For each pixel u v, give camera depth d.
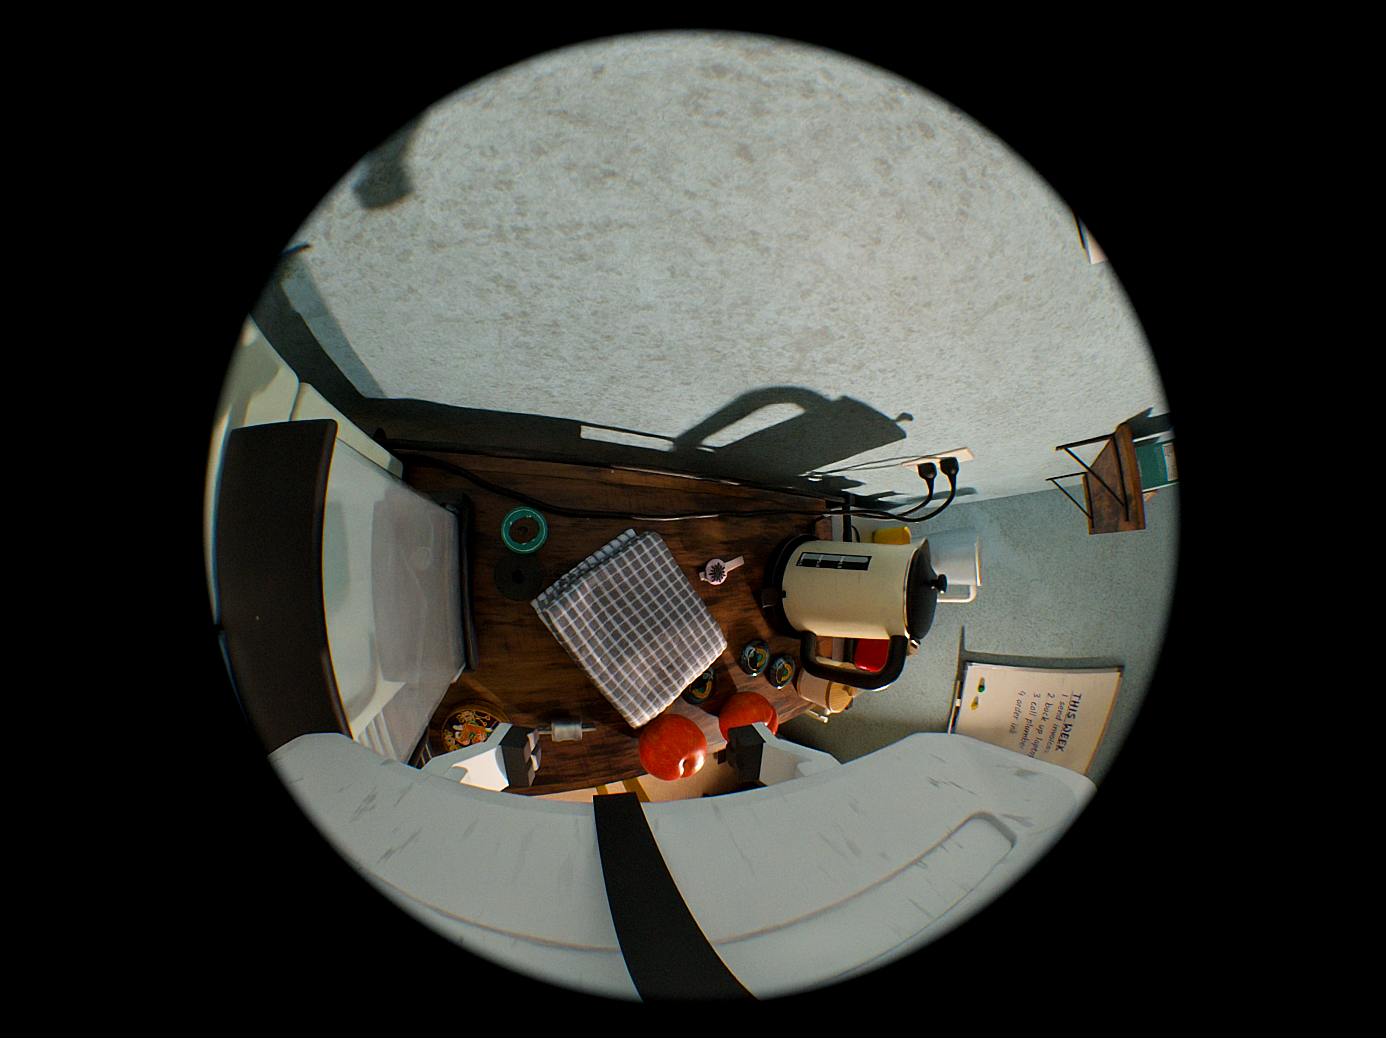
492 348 0.160
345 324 0.086
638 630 0.269
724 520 0.416
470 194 0.055
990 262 0.070
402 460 0.221
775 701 0.428
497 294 0.116
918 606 0.267
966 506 0.751
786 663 0.436
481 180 0.051
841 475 0.502
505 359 0.175
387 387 0.167
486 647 0.248
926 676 0.797
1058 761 0.252
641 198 0.078
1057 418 0.179
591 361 0.193
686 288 0.131
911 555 0.287
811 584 0.374
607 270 0.116
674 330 0.166
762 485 0.401
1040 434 0.227
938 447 0.331
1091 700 0.240
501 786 0.063
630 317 0.152
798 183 0.067
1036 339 0.101
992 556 0.660
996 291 0.085
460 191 0.052
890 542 0.625
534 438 0.326
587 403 0.254
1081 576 0.383
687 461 0.437
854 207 0.073
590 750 0.280
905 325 0.138
